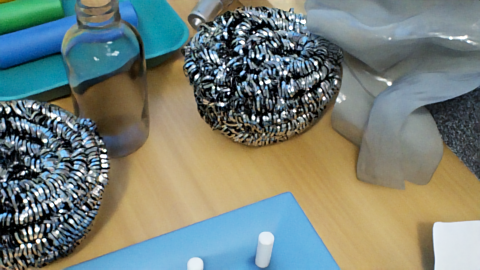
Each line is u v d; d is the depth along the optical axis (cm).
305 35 31.7
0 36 35.8
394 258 29.2
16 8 37.7
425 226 30.6
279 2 38.6
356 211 31.0
